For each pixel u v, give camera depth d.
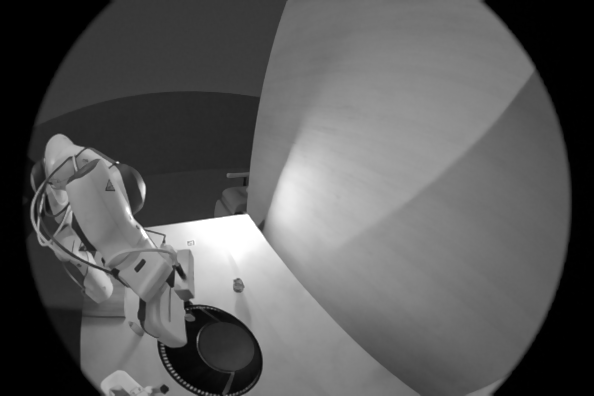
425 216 0.524
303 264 1.181
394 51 0.457
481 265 0.319
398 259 0.625
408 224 0.585
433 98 0.409
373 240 0.727
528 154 0.134
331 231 0.937
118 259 0.121
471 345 0.242
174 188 3.099
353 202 0.801
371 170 0.701
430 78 0.387
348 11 0.522
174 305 0.195
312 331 0.605
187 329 0.305
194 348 0.328
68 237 0.185
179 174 3.826
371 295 0.739
